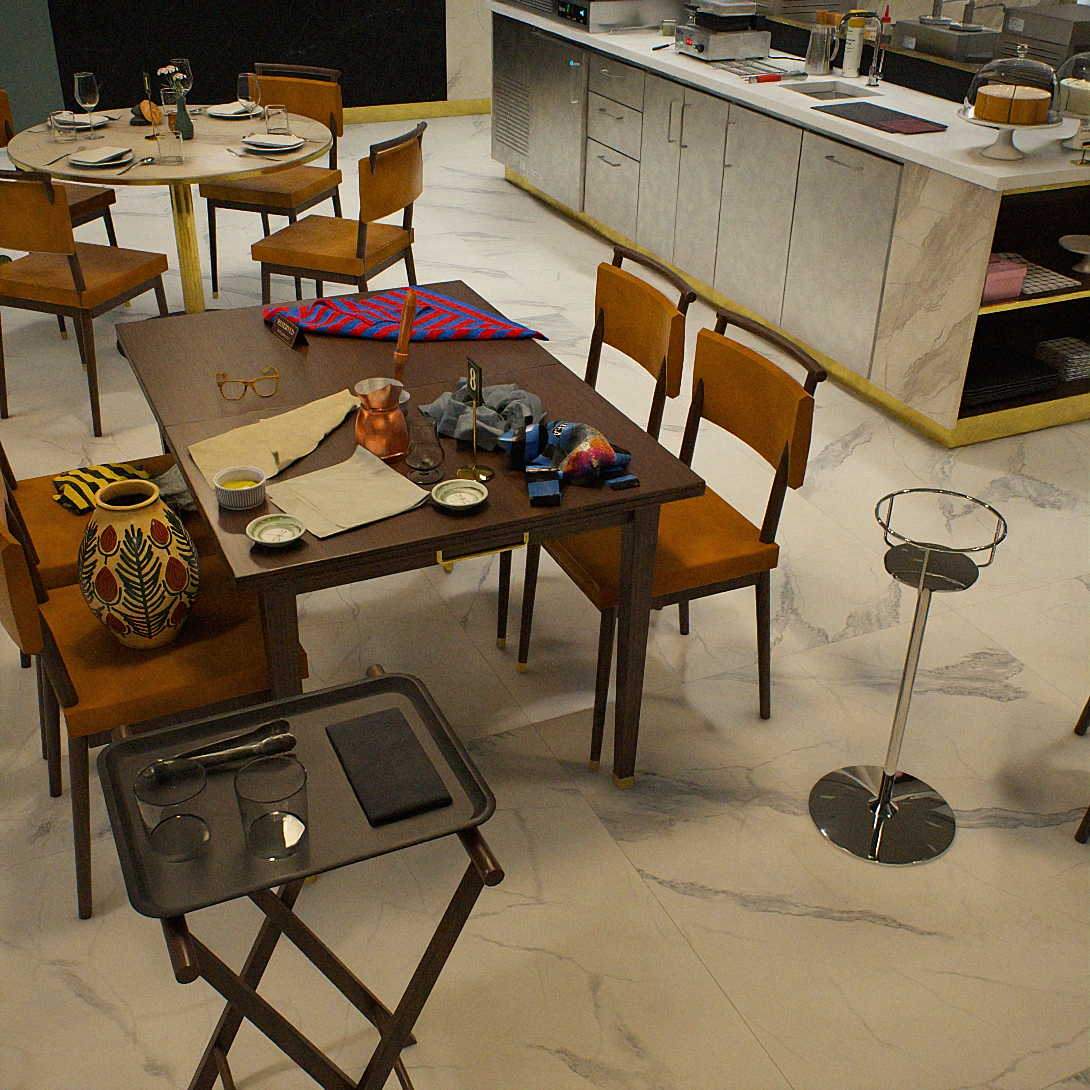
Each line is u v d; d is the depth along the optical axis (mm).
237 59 7636
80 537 2636
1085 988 2269
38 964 2274
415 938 2341
